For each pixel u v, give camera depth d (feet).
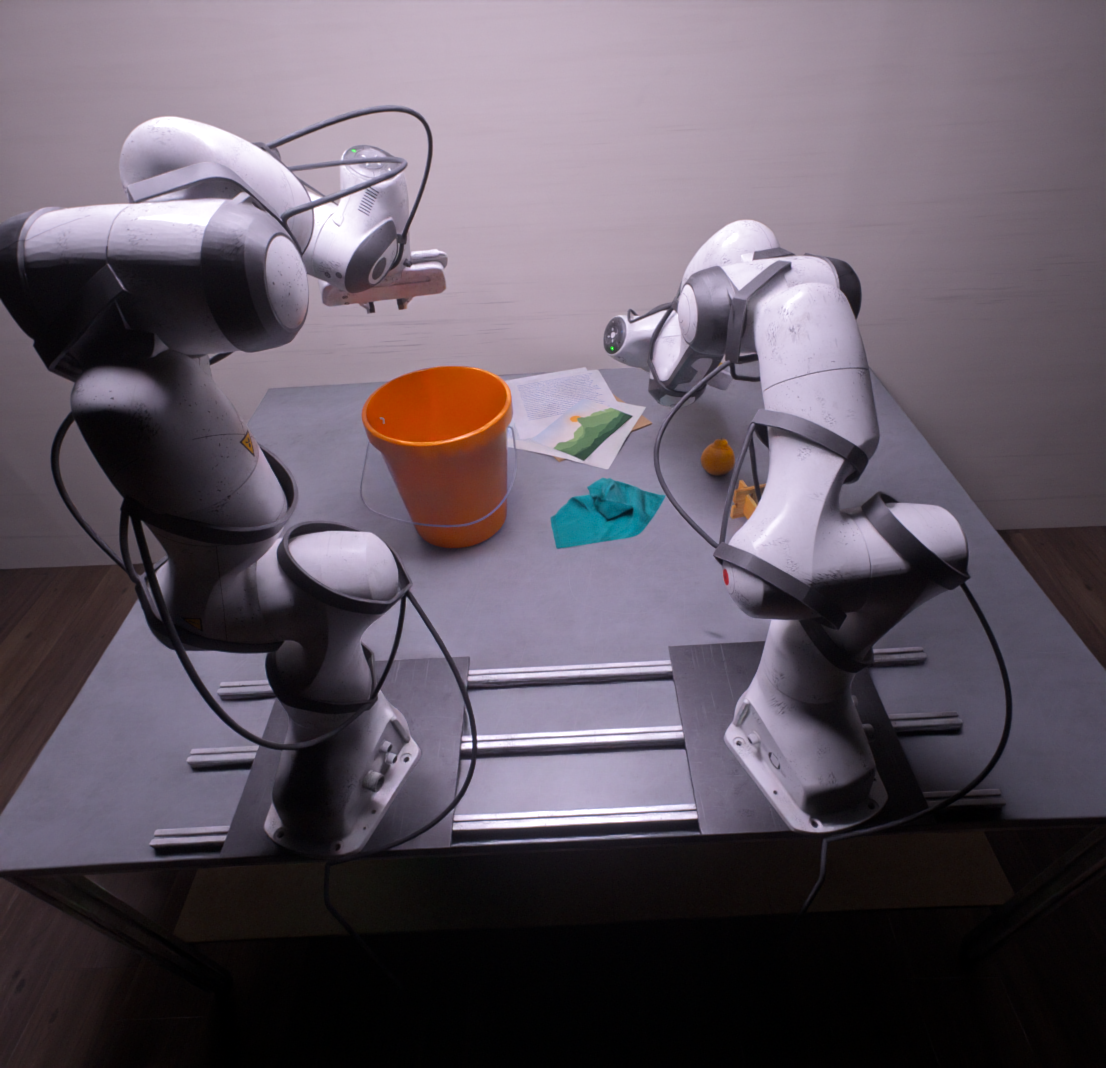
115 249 1.449
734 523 4.134
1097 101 4.556
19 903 4.882
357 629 2.262
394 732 2.837
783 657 2.471
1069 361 5.925
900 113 4.584
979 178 4.876
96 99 4.490
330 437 5.095
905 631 3.440
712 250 2.694
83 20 4.203
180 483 1.592
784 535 2.089
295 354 5.808
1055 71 4.434
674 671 3.221
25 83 4.430
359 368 5.911
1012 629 3.417
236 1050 4.158
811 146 4.718
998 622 3.455
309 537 2.213
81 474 6.706
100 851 2.775
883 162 4.794
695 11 4.187
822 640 2.356
